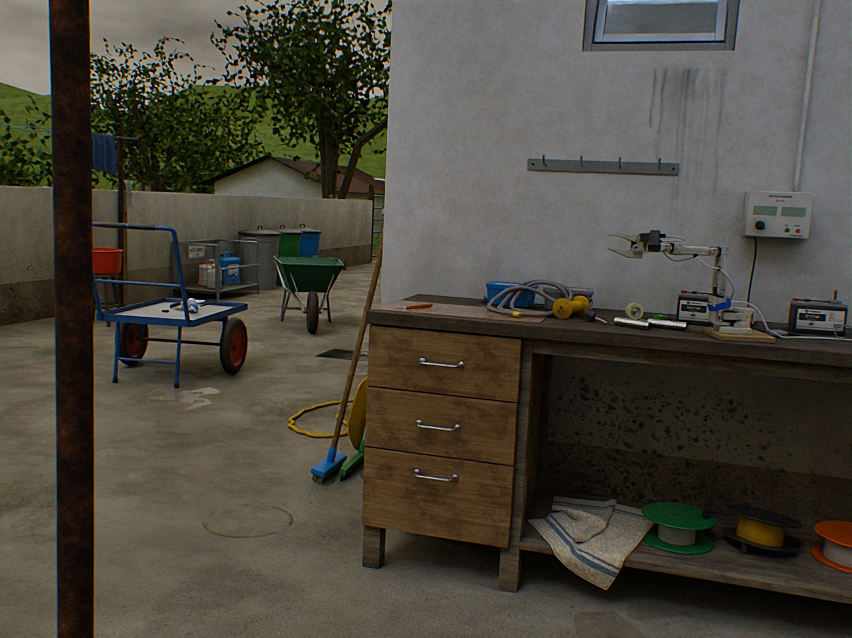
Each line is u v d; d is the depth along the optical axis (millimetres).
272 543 2957
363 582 2692
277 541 2975
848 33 2713
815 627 2558
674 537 2672
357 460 3768
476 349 2584
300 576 2714
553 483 3157
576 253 3031
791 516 2938
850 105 2736
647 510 2739
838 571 2555
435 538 3066
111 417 4455
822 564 2599
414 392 2658
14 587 2564
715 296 2442
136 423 4364
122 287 7984
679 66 2861
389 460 2709
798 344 2399
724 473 2982
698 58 2842
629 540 2690
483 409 2601
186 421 4443
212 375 5565
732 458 2968
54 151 1389
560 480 3149
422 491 2690
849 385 2837
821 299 2828
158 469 3673
